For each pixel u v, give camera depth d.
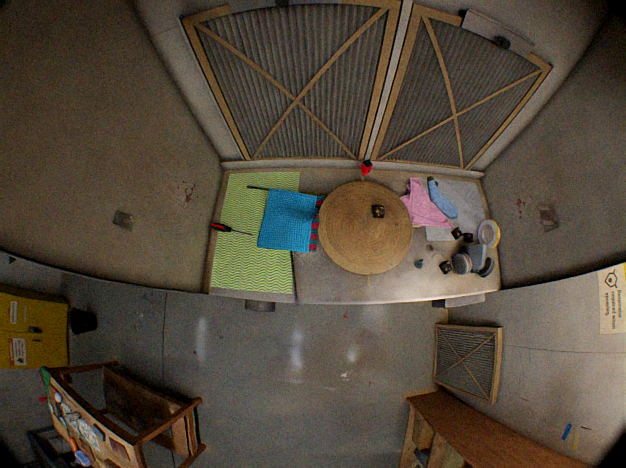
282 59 0.427
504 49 0.262
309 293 0.695
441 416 0.779
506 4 0.159
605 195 0.179
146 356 1.314
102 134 0.272
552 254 0.391
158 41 0.326
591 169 0.221
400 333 1.352
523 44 0.214
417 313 1.395
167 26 0.295
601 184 0.190
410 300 0.663
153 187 0.462
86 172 0.249
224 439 1.053
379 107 0.551
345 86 0.505
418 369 1.230
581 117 0.215
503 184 0.654
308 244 0.737
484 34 0.248
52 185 0.175
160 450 0.917
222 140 0.745
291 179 0.857
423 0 0.242
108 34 0.189
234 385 1.256
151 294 1.529
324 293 0.693
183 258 0.609
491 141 0.582
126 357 1.292
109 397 0.897
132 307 1.481
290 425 1.123
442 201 0.780
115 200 0.334
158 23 0.278
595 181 0.211
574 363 0.247
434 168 0.803
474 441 0.446
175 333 1.406
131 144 0.363
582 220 0.270
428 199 0.782
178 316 1.460
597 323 0.206
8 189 0.088
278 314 1.459
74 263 0.224
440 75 0.409
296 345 1.370
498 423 0.487
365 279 0.702
